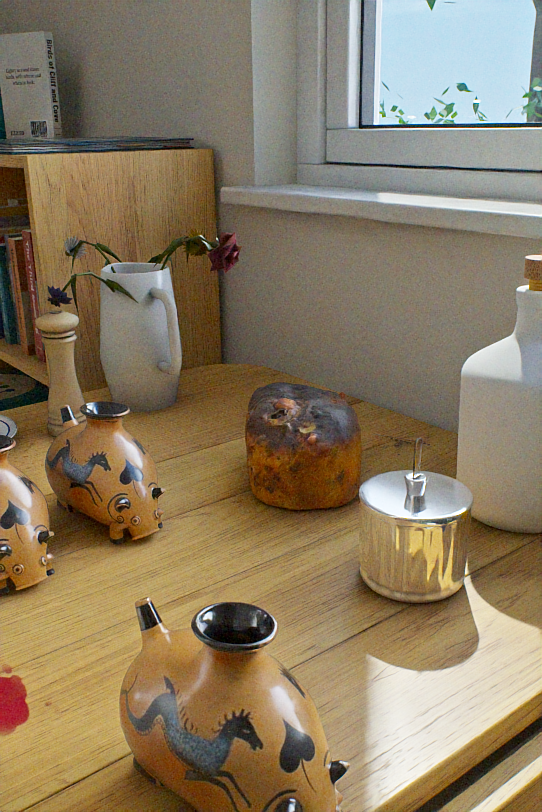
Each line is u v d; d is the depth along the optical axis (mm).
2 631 626
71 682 567
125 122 1544
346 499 814
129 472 749
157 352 1072
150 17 1397
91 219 1209
